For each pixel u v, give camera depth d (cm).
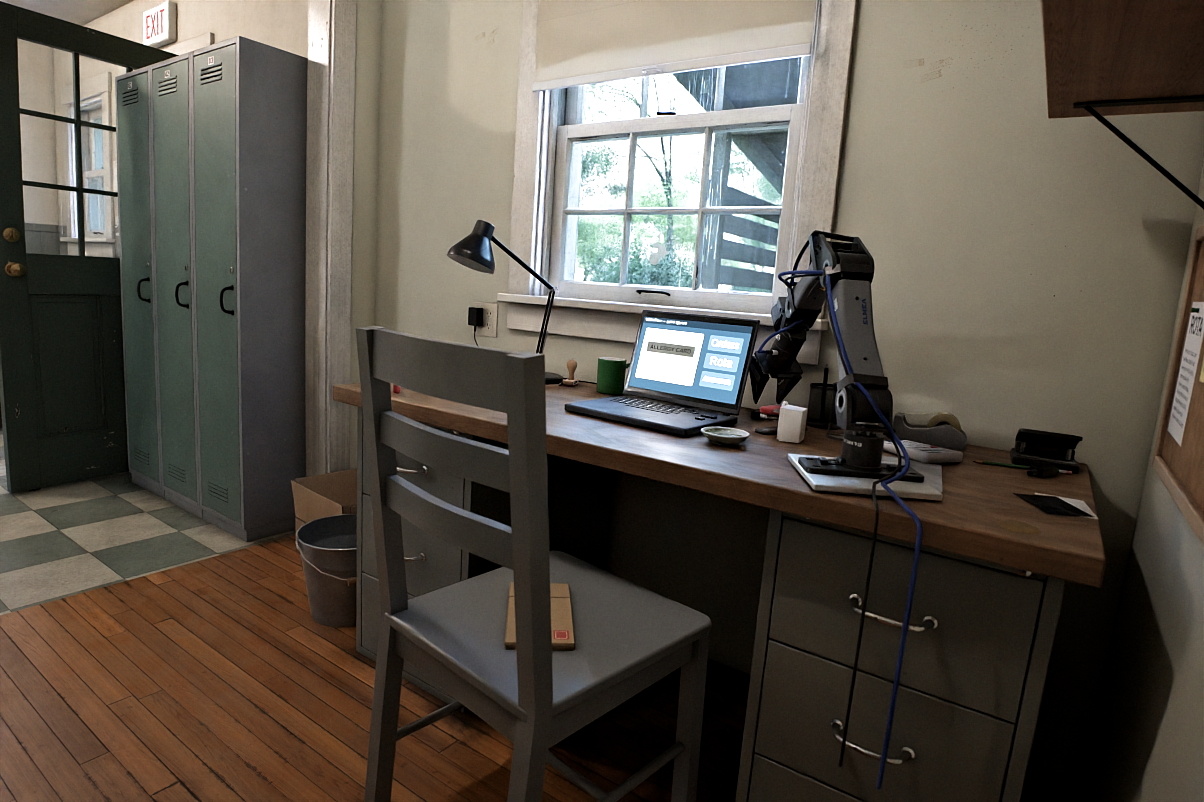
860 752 102.2
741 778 119.6
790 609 111.6
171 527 259.9
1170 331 127.7
